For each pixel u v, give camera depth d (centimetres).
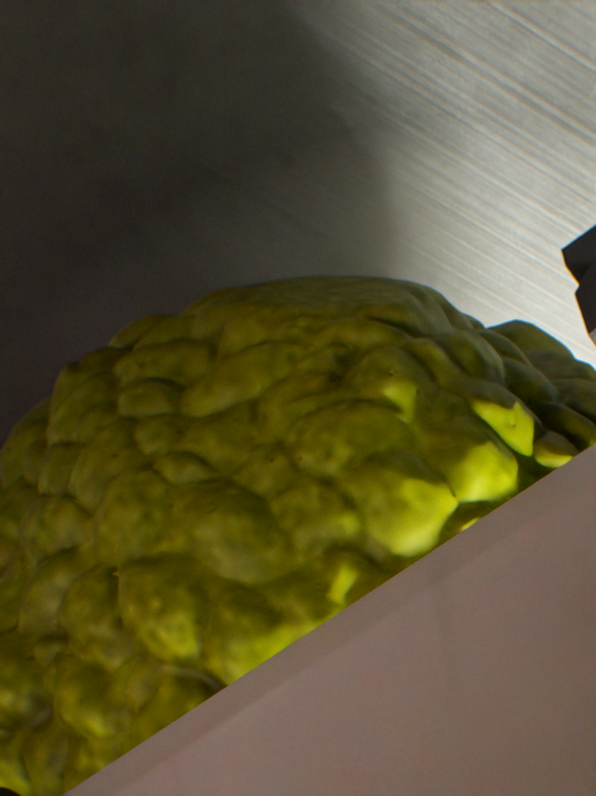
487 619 9.1
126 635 13.3
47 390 17.4
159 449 13.7
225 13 16.9
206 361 14.3
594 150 18.1
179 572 13.2
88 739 13.3
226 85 17.1
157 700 13.1
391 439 13.4
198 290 17.5
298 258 17.7
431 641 9.2
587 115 18.0
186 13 16.8
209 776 9.5
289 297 14.6
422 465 13.4
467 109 17.7
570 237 18.2
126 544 13.4
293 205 17.5
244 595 13.0
